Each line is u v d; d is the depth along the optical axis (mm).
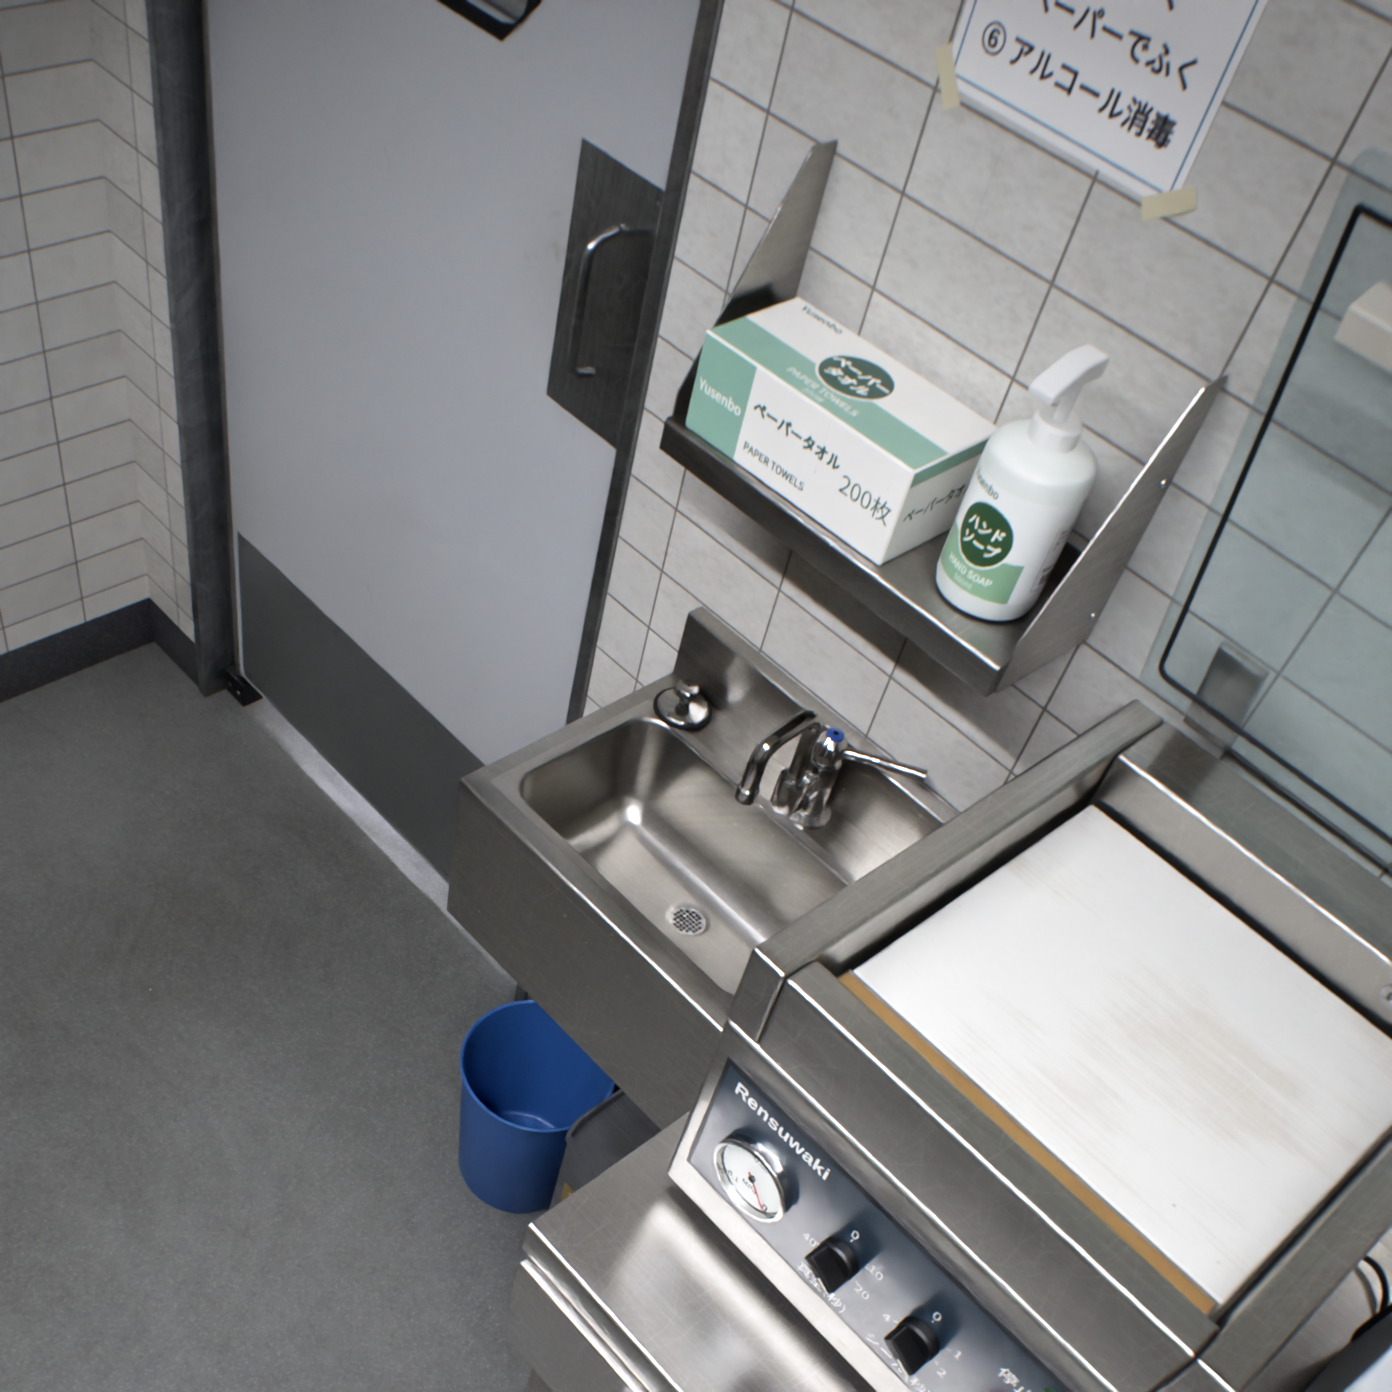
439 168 1560
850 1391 1068
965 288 1109
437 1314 1979
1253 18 872
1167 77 926
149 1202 2017
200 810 2452
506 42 1401
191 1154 2070
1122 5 925
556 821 1543
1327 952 1011
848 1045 880
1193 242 965
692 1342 1074
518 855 1411
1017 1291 869
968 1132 846
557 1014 1506
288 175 1769
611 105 1342
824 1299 1037
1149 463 1005
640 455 1470
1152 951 1015
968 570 1094
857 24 1070
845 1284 1006
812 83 1122
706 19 1158
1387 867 1074
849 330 1185
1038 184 1026
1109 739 1073
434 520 1888
